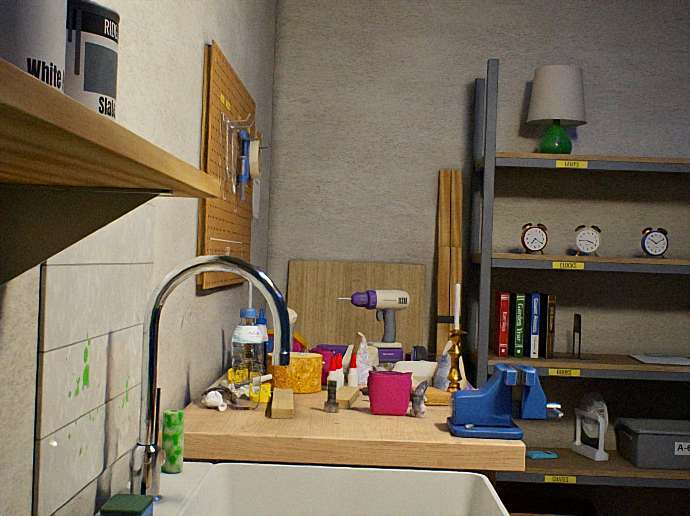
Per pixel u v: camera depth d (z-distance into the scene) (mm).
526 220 4006
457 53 4010
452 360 2343
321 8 4017
